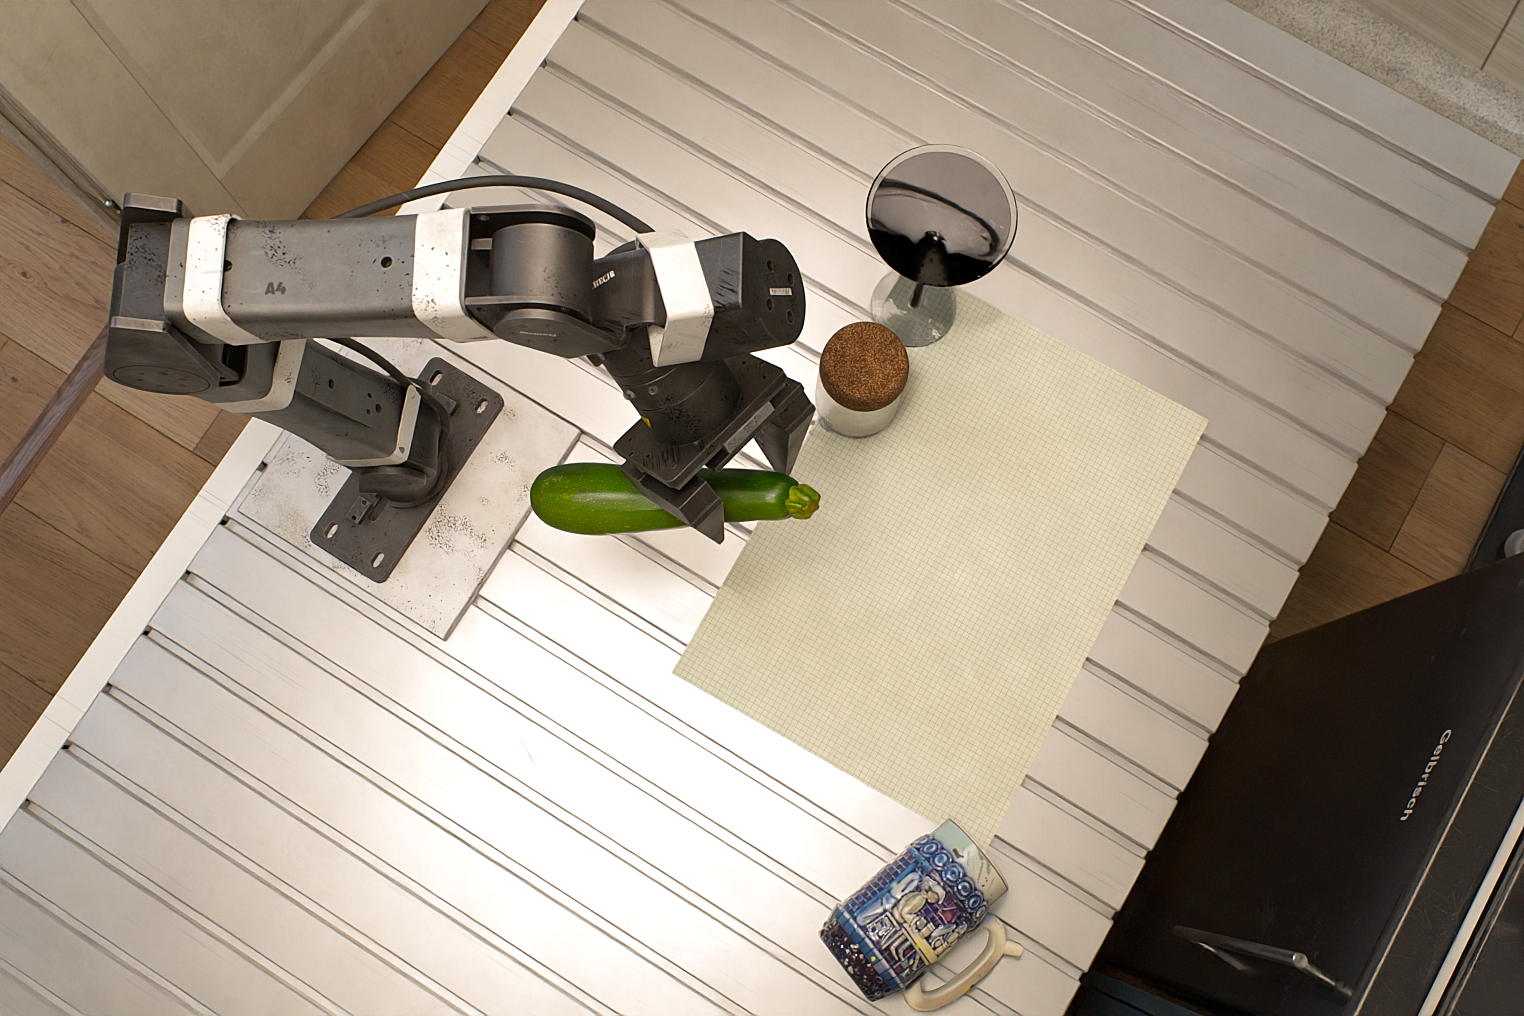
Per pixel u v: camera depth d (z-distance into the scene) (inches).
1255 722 70.36
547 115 51.69
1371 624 62.17
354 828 46.45
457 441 48.22
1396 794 49.60
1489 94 86.08
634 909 45.95
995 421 49.35
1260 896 56.44
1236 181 51.24
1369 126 51.70
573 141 51.51
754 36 52.36
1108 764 46.95
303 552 47.86
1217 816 67.62
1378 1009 43.94
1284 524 48.64
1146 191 51.15
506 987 45.44
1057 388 49.60
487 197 51.02
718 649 47.68
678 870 46.21
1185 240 50.77
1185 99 52.31
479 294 32.11
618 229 50.78
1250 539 49.01
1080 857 46.33
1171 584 48.20
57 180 70.72
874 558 48.34
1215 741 75.29
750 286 30.72
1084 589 48.14
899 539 48.48
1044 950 46.18
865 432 48.47
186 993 45.40
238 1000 45.34
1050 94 51.92
